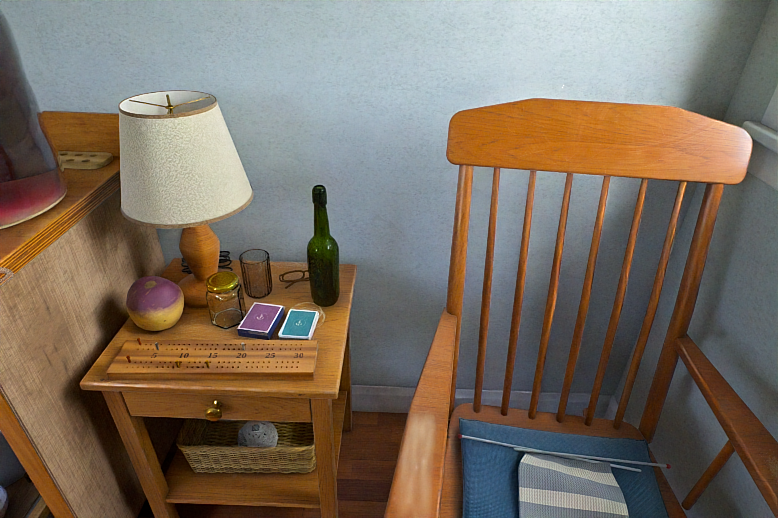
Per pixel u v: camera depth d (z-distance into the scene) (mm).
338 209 1227
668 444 1253
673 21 982
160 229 1269
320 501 1121
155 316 975
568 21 986
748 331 986
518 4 972
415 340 1458
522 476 869
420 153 1143
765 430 778
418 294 1365
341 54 1029
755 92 991
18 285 804
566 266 1304
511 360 1023
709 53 1013
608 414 1570
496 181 930
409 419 776
